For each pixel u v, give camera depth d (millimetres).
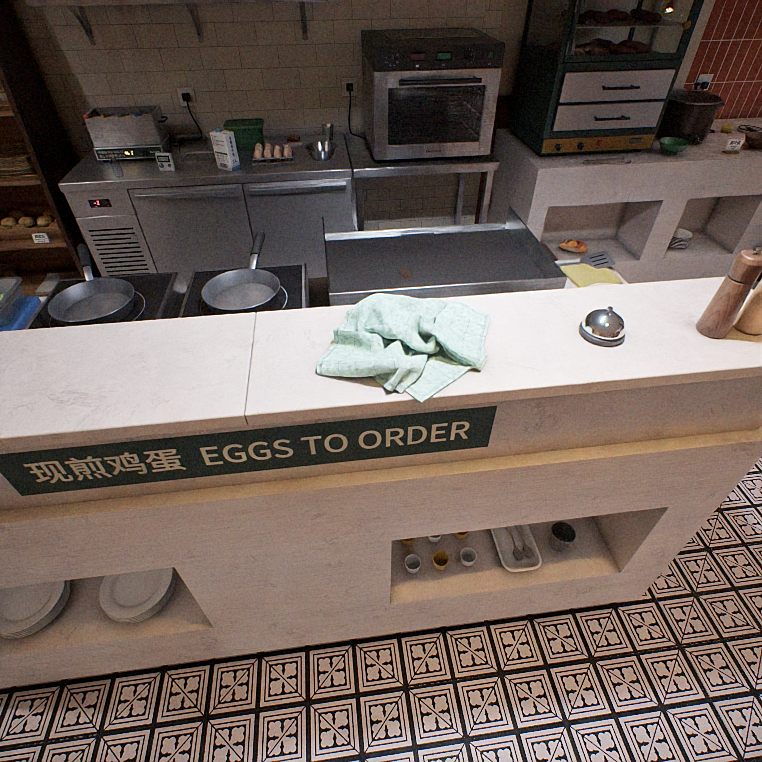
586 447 1023
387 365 807
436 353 887
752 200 2718
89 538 962
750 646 1561
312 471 956
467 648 1560
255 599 1241
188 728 1404
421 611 1437
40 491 891
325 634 1462
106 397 813
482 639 1580
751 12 2672
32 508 919
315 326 960
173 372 860
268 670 1515
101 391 824
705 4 2618
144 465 879
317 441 896
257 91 2621
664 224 2686
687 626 1607
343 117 2763
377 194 3095
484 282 1081
